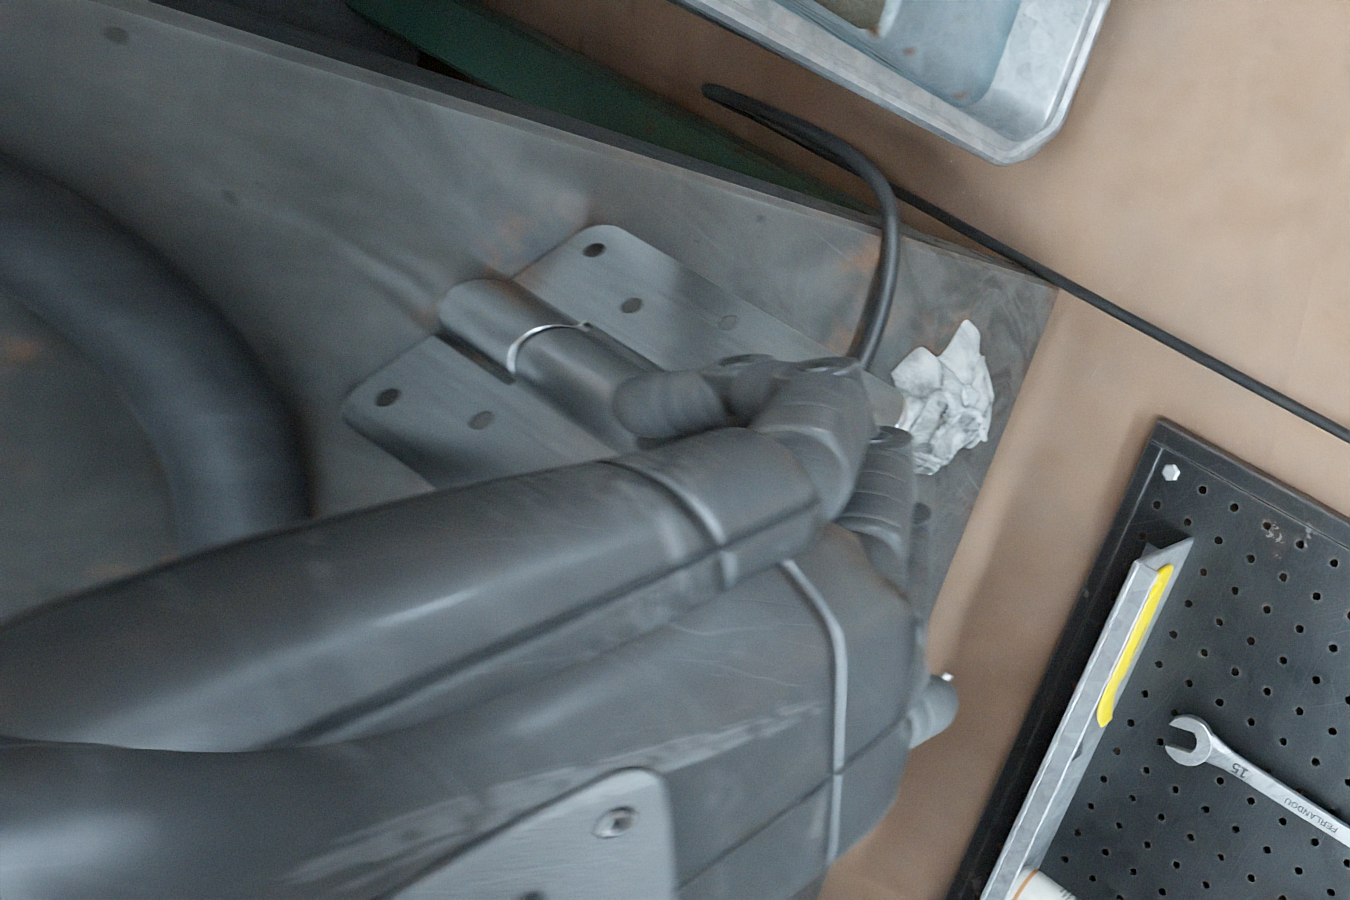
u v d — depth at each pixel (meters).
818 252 0.328
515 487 0.078
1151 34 0.494
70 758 0.052
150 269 0.162
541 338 0.217
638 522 0.082
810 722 0.101
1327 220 0.474
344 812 0.062
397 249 0.210
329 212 0.195
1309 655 0.485
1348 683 0.480
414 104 0.199
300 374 0.205
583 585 0.077
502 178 0.222
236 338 0.179
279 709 0.060
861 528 0.120
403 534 0.070
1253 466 0.499
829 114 0.570
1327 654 0.482
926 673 0.131
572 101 0.531
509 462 0.207
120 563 0.192
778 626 0.095
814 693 0.100
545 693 0.076
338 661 0.063
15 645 0.054
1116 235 0.514
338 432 0.217
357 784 0.063
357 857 0.062
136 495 0.189
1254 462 0.502
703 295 0.236
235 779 0.058
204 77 0.168
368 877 0.062
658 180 0.259
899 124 0.553
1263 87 0.477
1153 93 0.498
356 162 0.195
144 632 0.057
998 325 0.464
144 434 0.186
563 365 0.213
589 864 0.077
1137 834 0.533
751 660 0.092
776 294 0.320
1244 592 0.494
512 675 0.073
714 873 0.094
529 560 0.074
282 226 0.189
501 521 0.074
